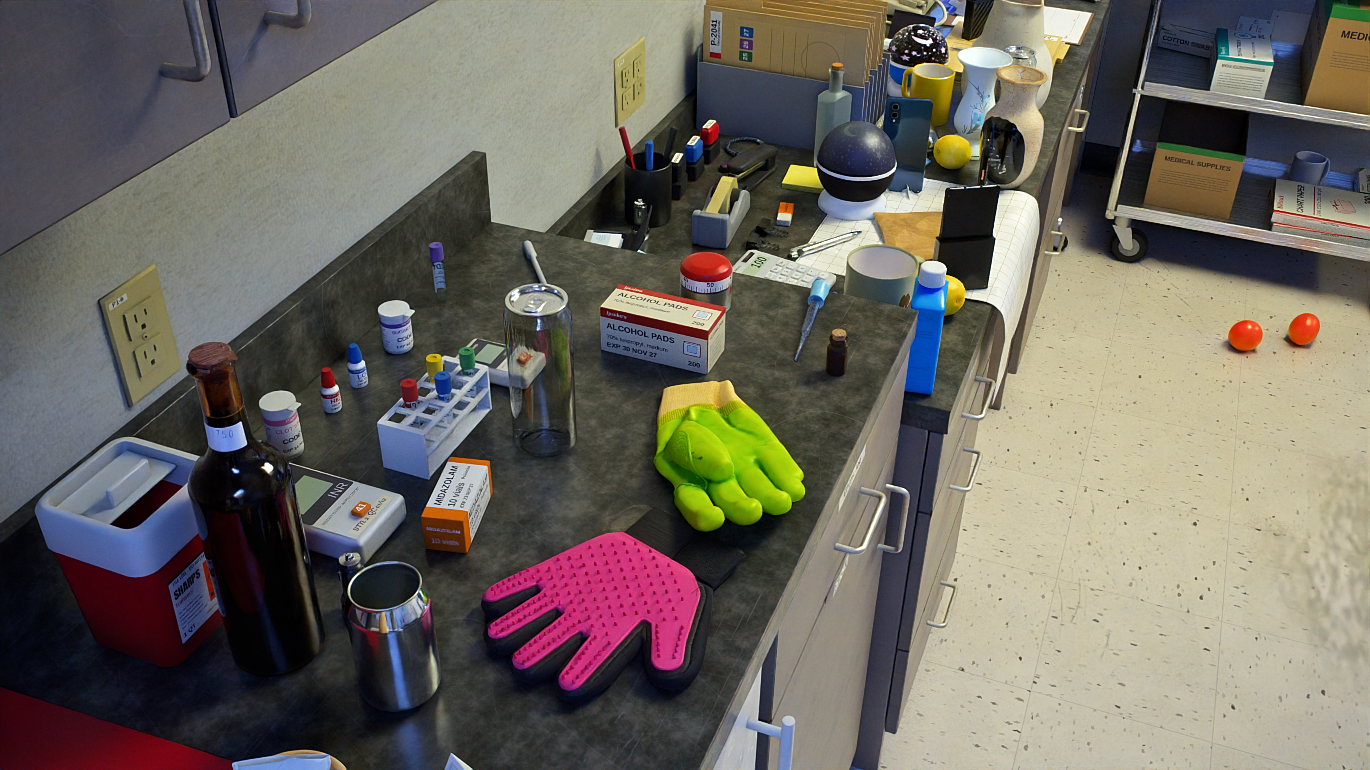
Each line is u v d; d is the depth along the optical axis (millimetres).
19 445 1068
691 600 1117
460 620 1120
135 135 705
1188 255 3557
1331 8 3002
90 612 1056
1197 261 3530
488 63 1663
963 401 1854
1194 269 3493
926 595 1992
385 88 1456
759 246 2016
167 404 1205
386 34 1434
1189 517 2644
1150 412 2945
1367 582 2492
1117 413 2940
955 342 1811
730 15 2261
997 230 2072
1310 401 2991
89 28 658
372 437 1333
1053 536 2590
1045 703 2232
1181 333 3225
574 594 1120
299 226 1363
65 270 1073
